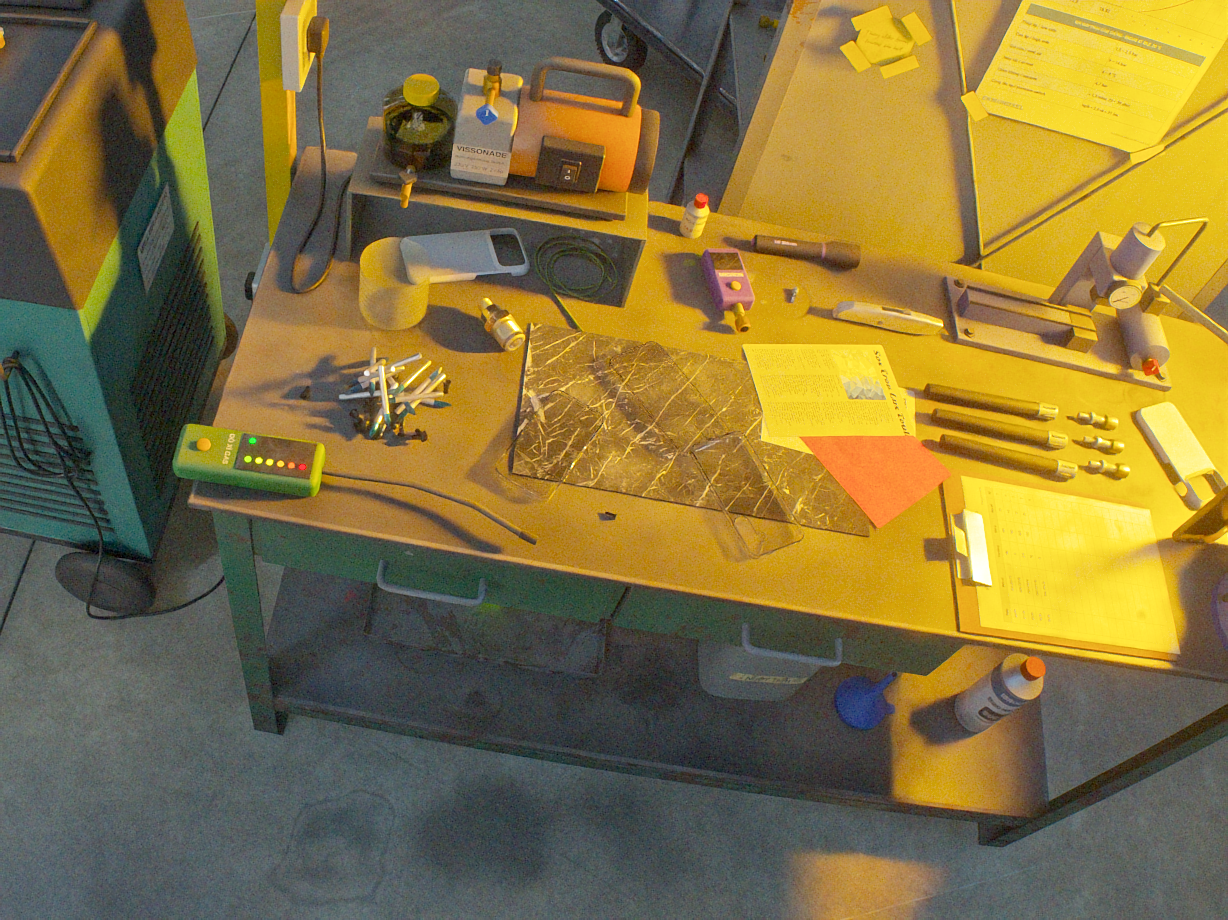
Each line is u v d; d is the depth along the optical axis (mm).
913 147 1376
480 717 1774
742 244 1445
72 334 1413
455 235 1423
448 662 1828
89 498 1801
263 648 1587
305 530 1231
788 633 1212
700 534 1192
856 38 1261
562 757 1755
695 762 1728
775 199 1518
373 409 1281
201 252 1905
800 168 1459
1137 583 1149
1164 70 1147
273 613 1875
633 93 1164
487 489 1222
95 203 1359
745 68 1562
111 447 1643
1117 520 1199
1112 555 1171
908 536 1191
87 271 1363
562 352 1329
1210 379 1336
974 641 1119
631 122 1191
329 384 1300
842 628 1177
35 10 1371
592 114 1196
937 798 1680
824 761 1724
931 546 1183
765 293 1395
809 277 1414
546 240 1433
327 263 1400
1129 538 1184
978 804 1671
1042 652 1110
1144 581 1150
